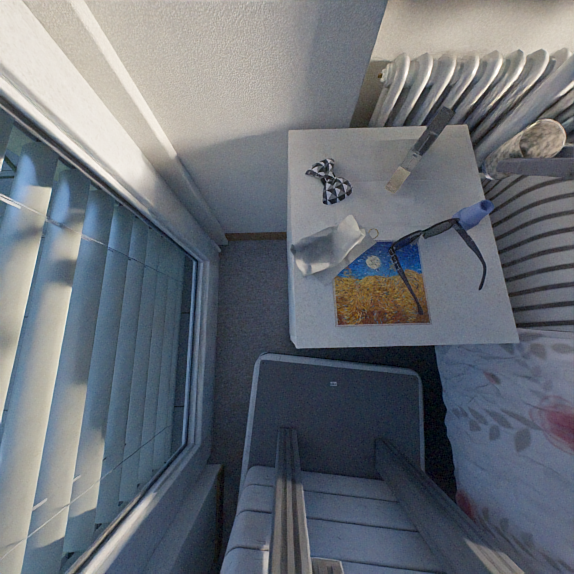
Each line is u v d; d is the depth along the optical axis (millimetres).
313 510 474
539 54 403
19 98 257
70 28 288
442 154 438
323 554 382
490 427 445
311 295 382
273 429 635
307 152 442
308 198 421
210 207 749
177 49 333
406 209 414
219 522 736
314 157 440
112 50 329
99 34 306
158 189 509
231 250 987
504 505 420
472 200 416
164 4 288
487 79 419
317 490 538
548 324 383
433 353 886
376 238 402
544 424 369
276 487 389
